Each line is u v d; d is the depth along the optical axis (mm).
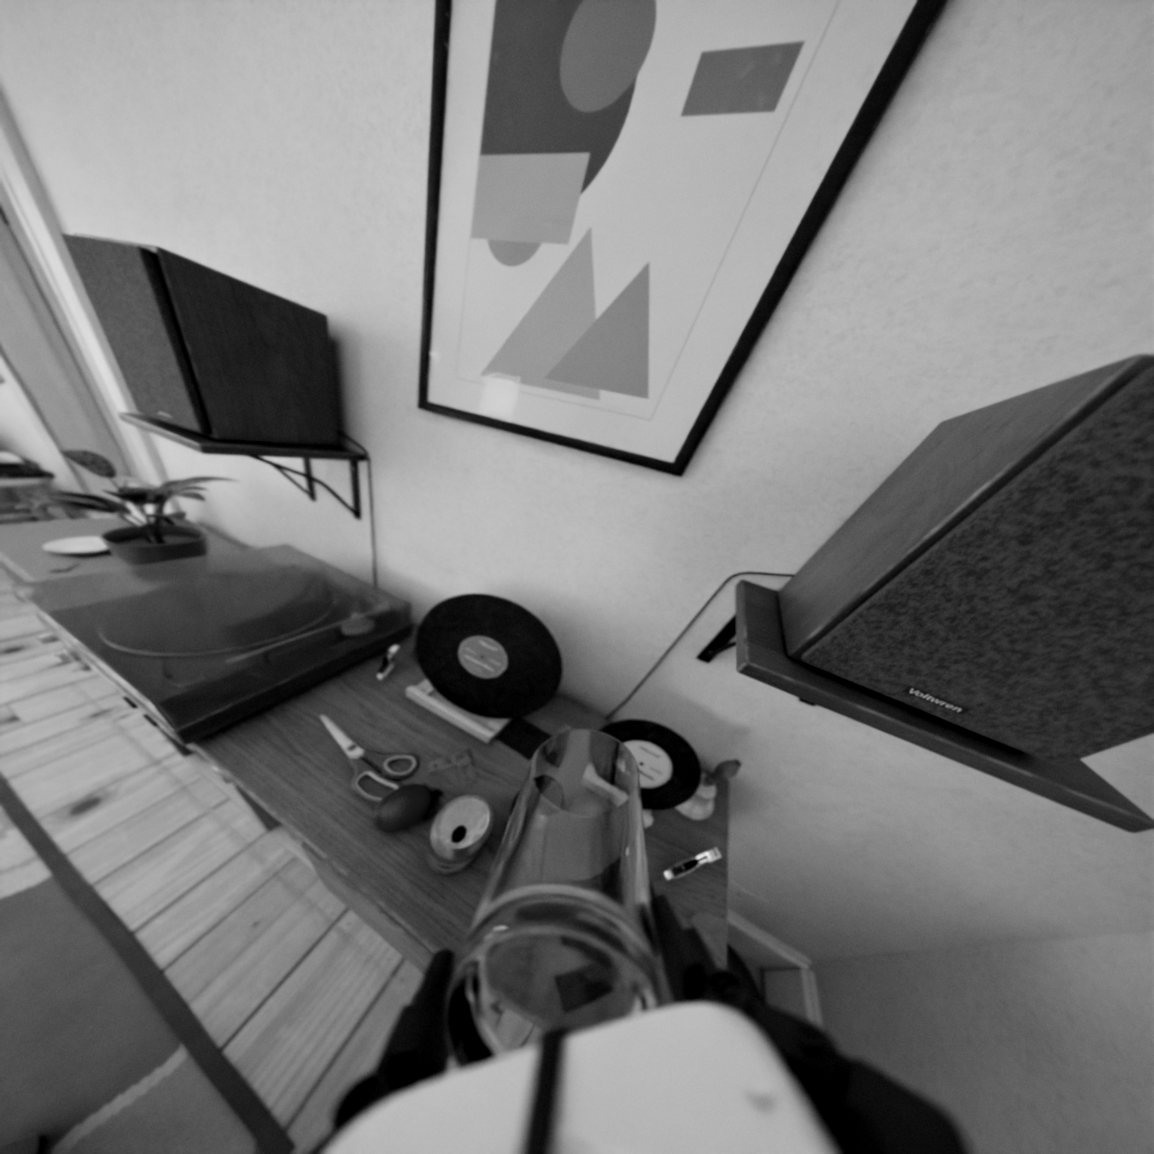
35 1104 496
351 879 351
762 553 410
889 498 274
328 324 532
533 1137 58
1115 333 242
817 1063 77
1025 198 233
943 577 183
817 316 301
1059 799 193
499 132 329
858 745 470
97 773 877
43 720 961
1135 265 227
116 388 890
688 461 387
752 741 546
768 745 536
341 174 420
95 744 936
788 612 317
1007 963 500
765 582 424
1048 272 242
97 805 819
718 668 511
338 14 350
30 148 643
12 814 768
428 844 353
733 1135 57
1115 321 240
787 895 684
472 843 327
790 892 676
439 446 547
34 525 859
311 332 493
